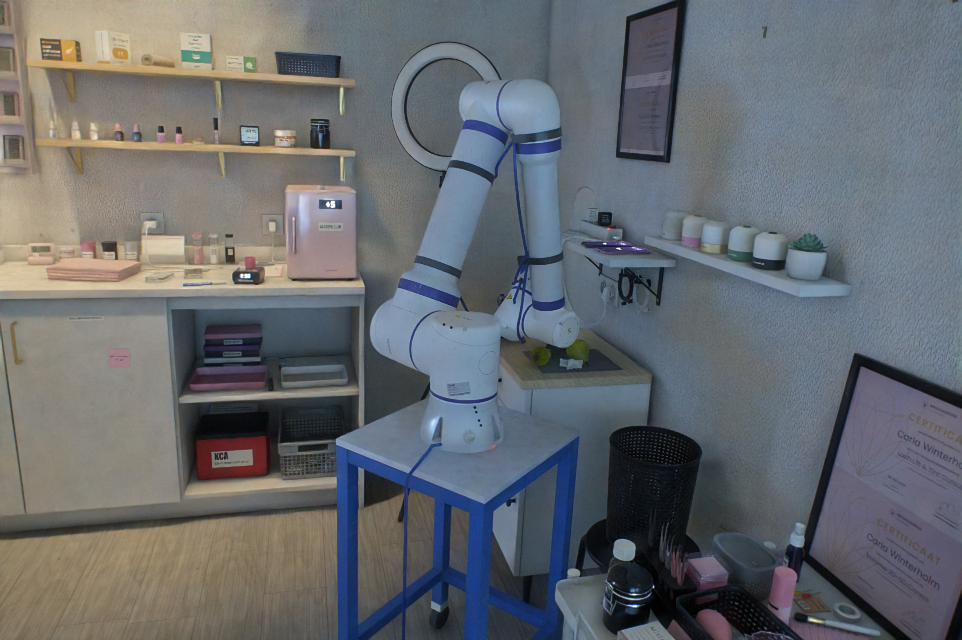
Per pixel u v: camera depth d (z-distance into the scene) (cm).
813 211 139.9
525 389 194.1
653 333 205.4
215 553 237.9
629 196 218.9
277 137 260.8
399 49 274.3
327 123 264.1
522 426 169.2
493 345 152.8
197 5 253.6
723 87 168.9
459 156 168.6
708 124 175.5
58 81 249.3
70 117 253.1
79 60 242.6
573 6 260.8
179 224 271.4
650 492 162.2
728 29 166.5
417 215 293.1
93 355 229.9
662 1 196.6
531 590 226.2
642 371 205.3
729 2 165.9
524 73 288.5
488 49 282.5
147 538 244.7
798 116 143.6
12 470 233.1
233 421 270.3
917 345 116.6
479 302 309.9
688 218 168.8
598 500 210.2
